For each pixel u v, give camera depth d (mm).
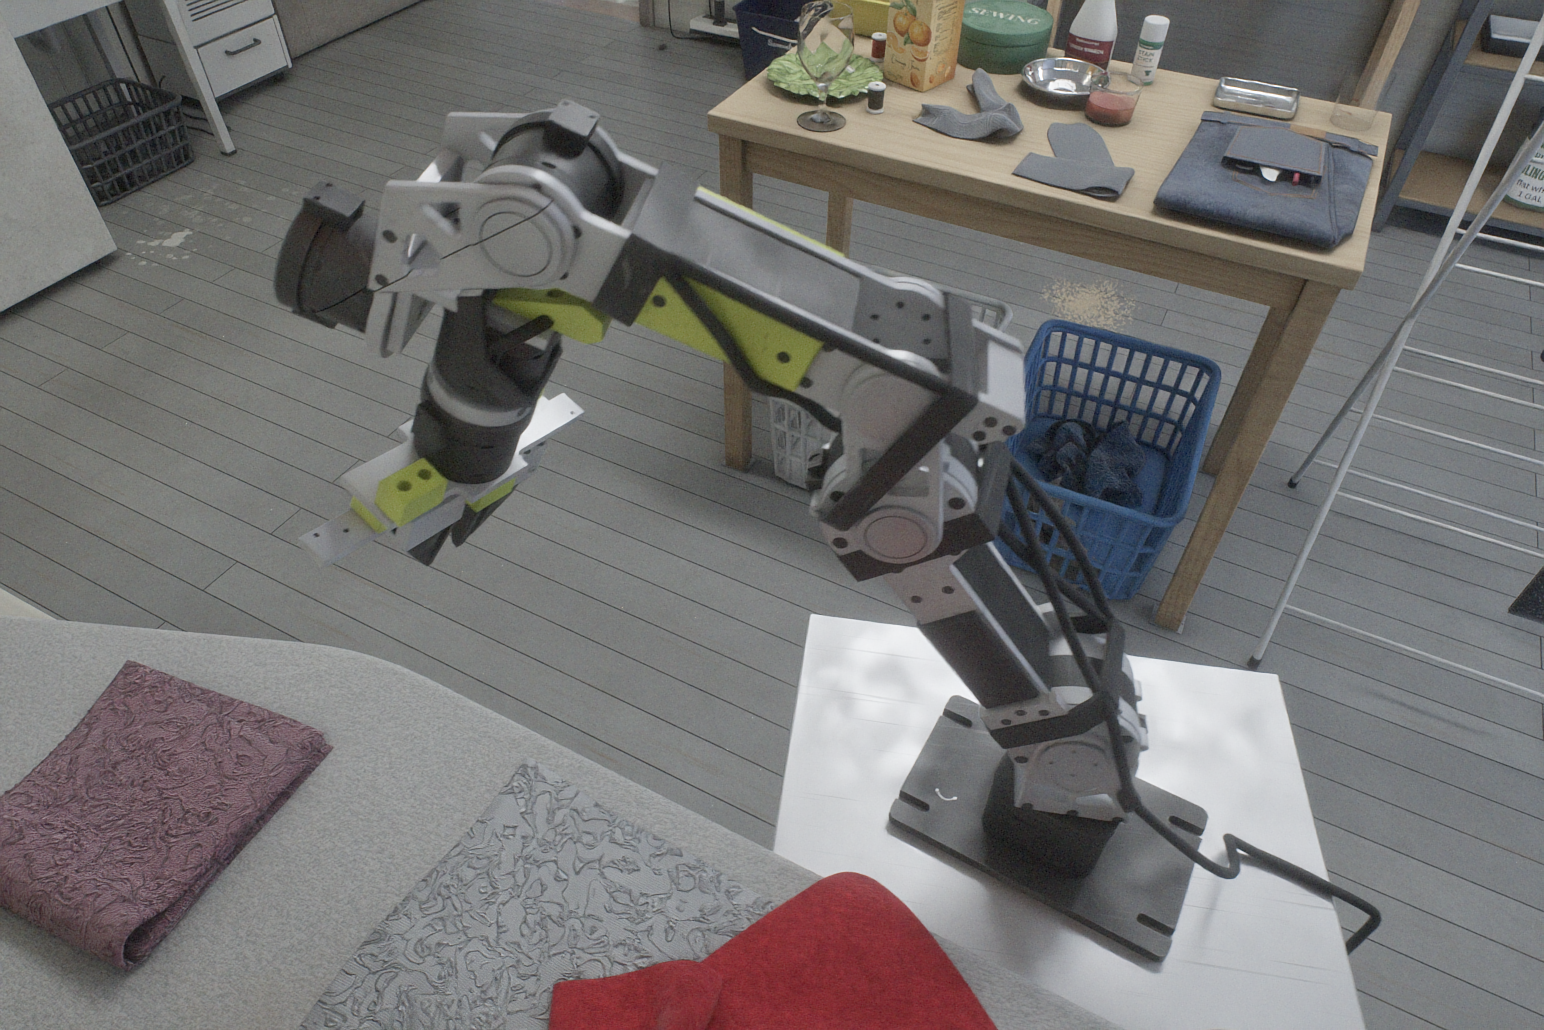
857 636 898
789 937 655
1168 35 3235
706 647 1883
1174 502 1895
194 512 2118
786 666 1854
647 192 475
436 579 1994
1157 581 2008
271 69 3576
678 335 468
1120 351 2549
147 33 3349
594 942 654
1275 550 2071
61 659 808
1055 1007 629
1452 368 2513
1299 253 1375
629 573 2010
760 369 474
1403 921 1532
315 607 1941
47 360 2483
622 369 2478
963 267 2821
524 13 4168
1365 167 1525
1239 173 1487
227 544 2055
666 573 2011
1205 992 687
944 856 753
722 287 435
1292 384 1503
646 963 645
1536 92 2885
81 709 775
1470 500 2180
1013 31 1751
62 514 2111
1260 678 870
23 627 831
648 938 656
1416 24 2914
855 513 519
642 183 486
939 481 501
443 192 433
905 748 818
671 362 2499
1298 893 736
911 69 1726
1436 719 1787
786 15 3713
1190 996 685
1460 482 2220
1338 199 1451
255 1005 625
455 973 639
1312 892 737
